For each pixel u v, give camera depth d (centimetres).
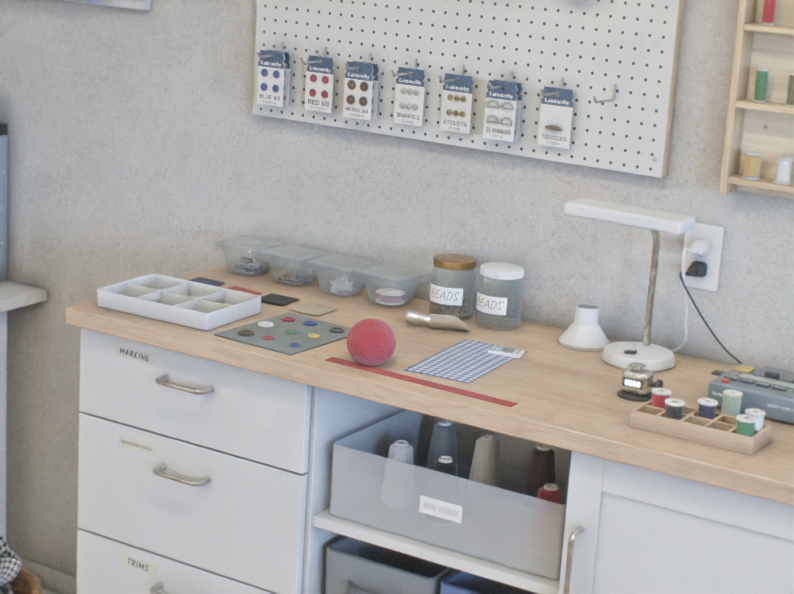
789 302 288.3
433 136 316.6
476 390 271.4
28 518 396.6
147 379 301.3
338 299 322.7
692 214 294.9
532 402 267.0
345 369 278.3
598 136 298.7
